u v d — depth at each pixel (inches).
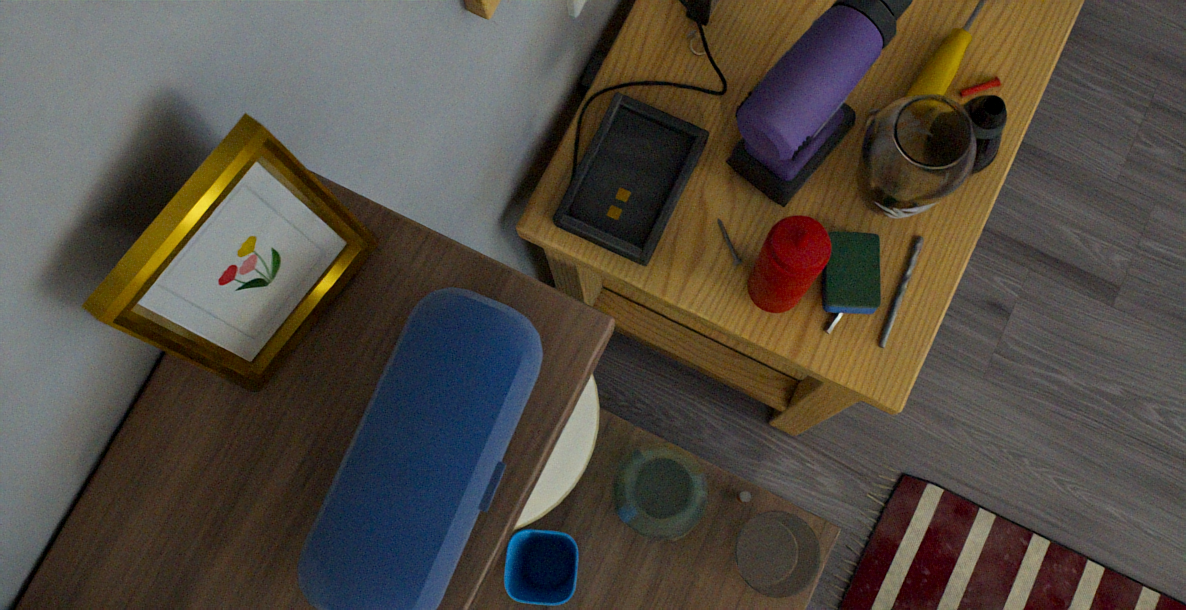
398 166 29.52
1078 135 67.73
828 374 40.63
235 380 20.16
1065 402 64.18
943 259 41.43
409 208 31.99
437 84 29.47
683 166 41.64
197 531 20.71
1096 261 65.96
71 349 18.62
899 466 63.71
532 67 37.44
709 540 40.99
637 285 41.66
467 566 20.40
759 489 41.34
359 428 19.18
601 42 45.51
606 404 65.09
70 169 16.38
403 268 21.70
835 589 62.33
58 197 16.41
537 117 41.19
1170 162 67.15
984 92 42.83
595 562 40.96
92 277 18.23
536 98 39.80
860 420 64.37
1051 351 64.87
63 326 18.08
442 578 18.80
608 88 43.25
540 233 42.20
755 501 41.25
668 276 41.66
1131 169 67.14
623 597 40.65
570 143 42.97
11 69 14.29
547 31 37.16
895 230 41.74
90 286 18.29
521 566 39.97
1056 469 63.36
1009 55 43.13
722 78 42.05
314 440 21.02
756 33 43.71
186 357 18.53
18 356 17.29
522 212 46.10
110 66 16.16
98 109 16.35
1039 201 66.90
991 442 63.83
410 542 18.37
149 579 20.55
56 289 17.43
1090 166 67.27
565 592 38.27
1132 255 65.96
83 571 20.62
